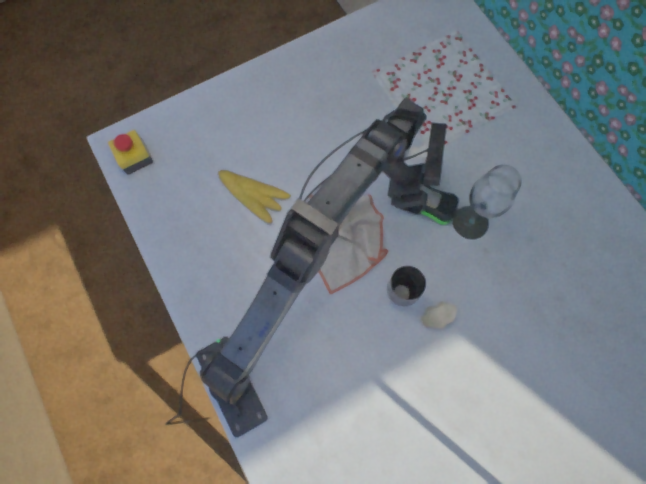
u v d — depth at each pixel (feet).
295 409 3.252
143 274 6.420
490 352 3.355
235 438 3.200
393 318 3.429
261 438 3.199
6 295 6.347
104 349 6.133
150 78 7.325
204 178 3.759
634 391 3.273
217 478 5.684
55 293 6.351
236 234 3.622
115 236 6.580
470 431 3.204
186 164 3.796
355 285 3.501
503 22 4.047
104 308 6.288
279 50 4.108
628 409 3.239
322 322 3.423
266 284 2.764
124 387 5.995
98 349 6.134
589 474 3.123
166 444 5.797
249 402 3.234
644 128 3.315
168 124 3.902
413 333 3.397
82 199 6.744
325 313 3.442
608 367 3.320
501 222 3.637
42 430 5.595
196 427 5.852
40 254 6.511
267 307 2.794
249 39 7.525
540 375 3.307
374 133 2.797
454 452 3.167
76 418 5.890
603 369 3.316
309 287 3.499
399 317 3.430
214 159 3.807
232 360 2.840
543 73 3.918
